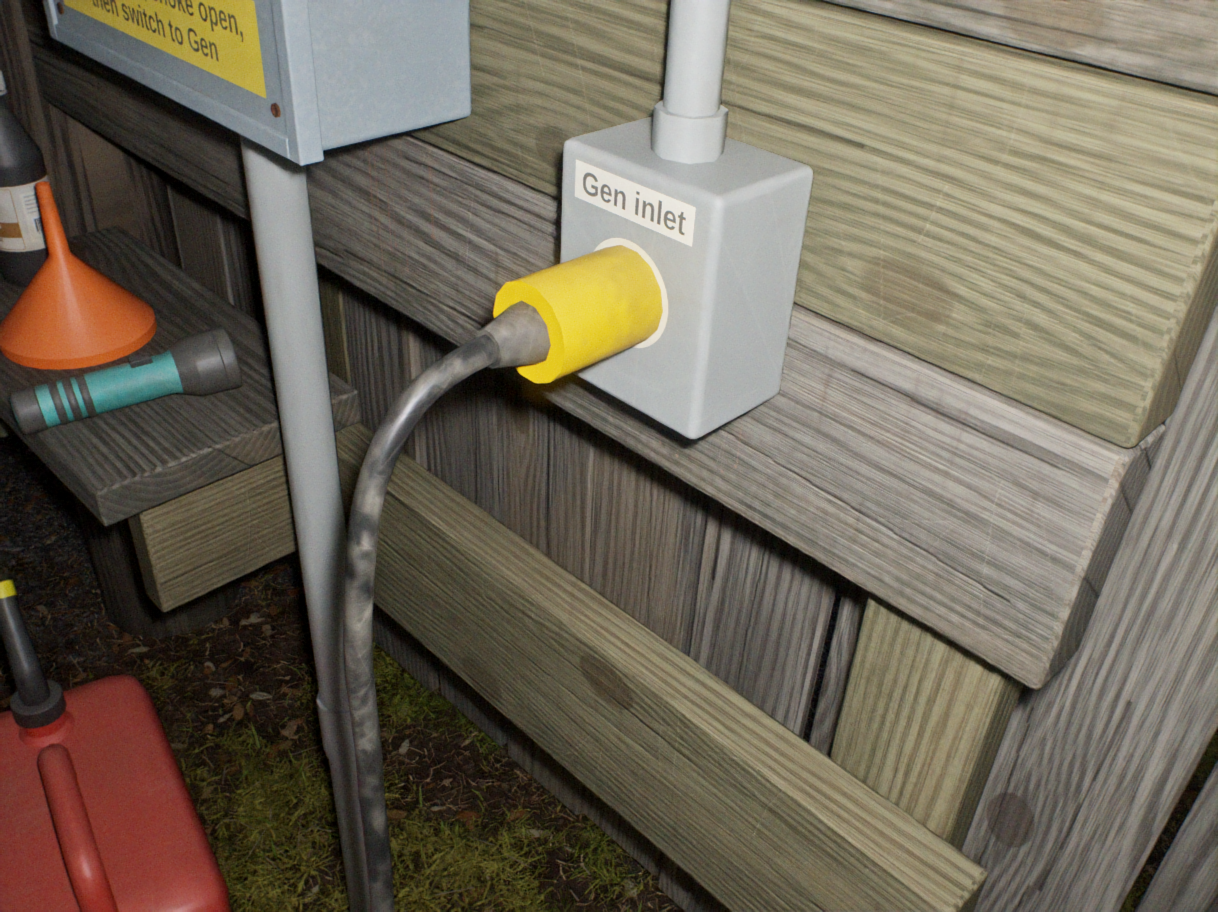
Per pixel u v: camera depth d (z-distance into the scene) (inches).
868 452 21.54
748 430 23.69
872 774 27.64
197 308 44.11
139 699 46.29
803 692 37.50
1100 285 16.99
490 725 56.41
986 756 25.57
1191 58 14.92
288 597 67.12
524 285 18.81
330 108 23.50
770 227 19.60
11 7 44.33
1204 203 15.48
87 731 44.44
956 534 20.75
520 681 35.51
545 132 24.77
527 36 24.03
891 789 27.35
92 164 48.69
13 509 72.85
